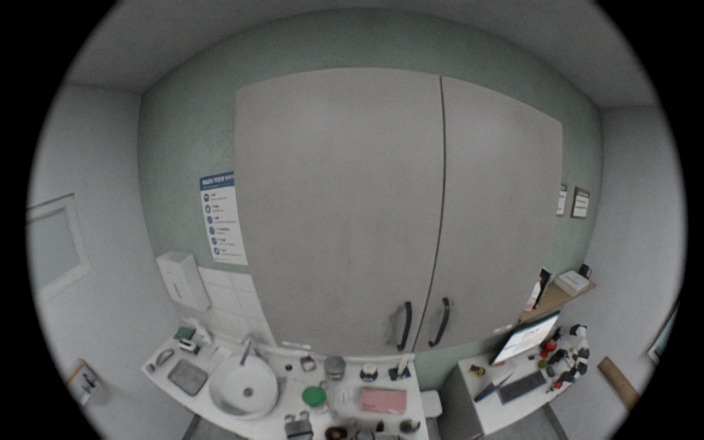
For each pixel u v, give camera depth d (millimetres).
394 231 332
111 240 426
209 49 418
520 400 477
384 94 259
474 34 389
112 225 436
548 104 445
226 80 493
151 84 416
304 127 281
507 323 415
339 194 315
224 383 595
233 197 652
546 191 288
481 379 741
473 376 784
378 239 337
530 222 314
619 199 359
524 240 329
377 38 448
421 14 383
